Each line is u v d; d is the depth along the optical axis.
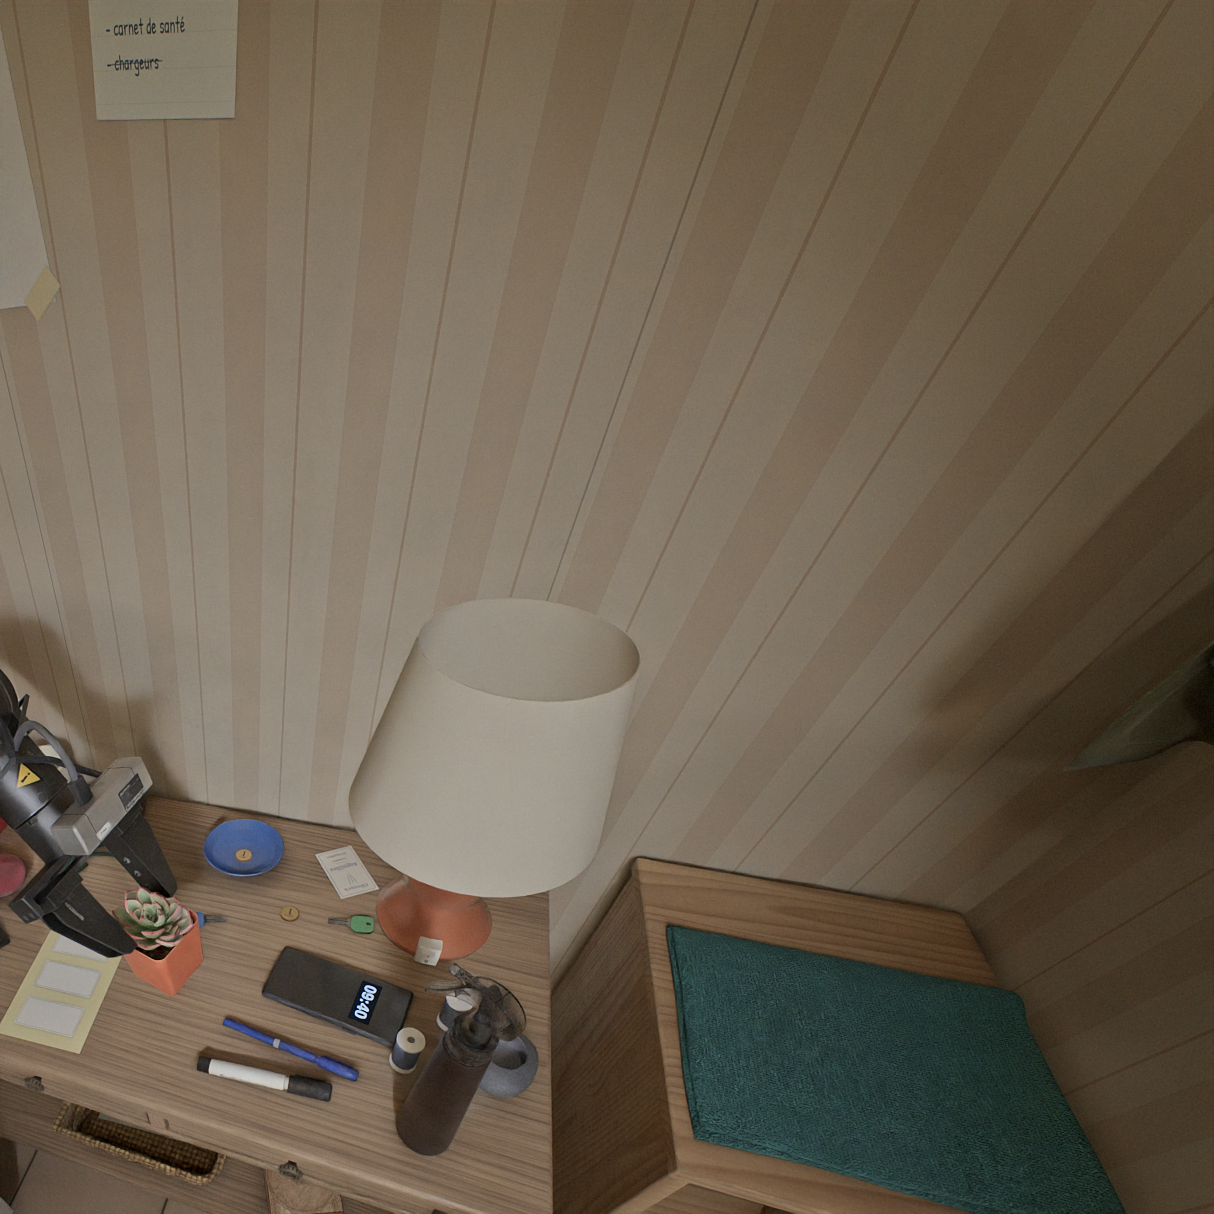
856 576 0.507
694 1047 0.575
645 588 0.561
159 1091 0.638
